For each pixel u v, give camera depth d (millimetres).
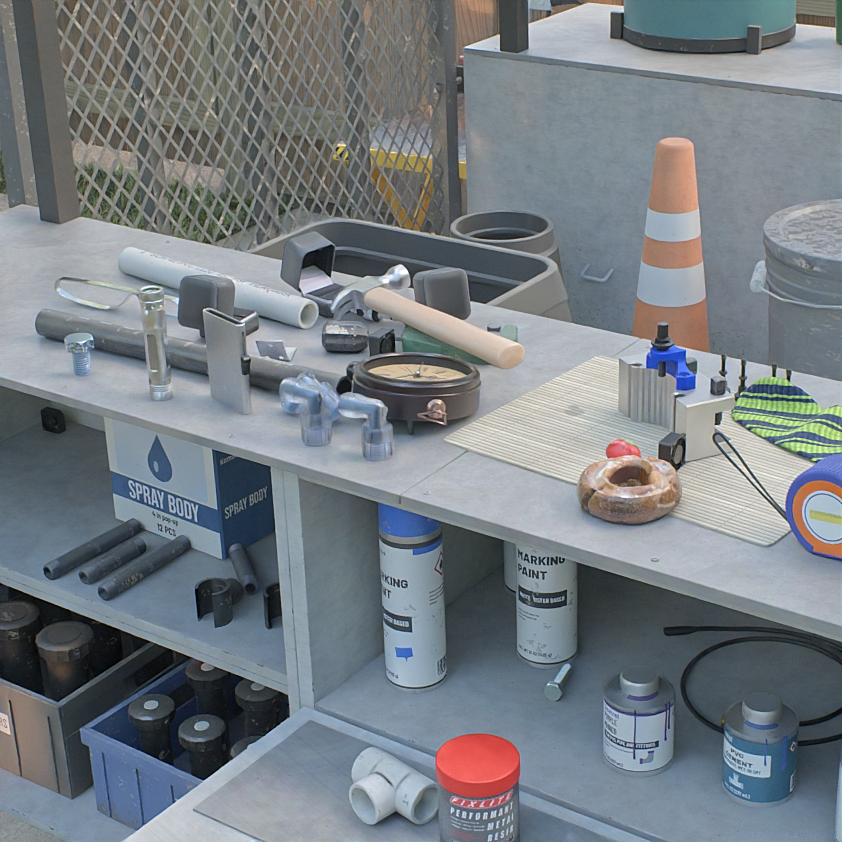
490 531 1605
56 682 2328
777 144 3023
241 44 2847
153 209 2778
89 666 2346
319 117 5582
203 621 2086
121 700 2349
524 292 2457
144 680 2468
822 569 1501
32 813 2290
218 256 2291
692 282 2973
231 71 5661
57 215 2430
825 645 1934
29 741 2315
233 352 1813
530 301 2470
